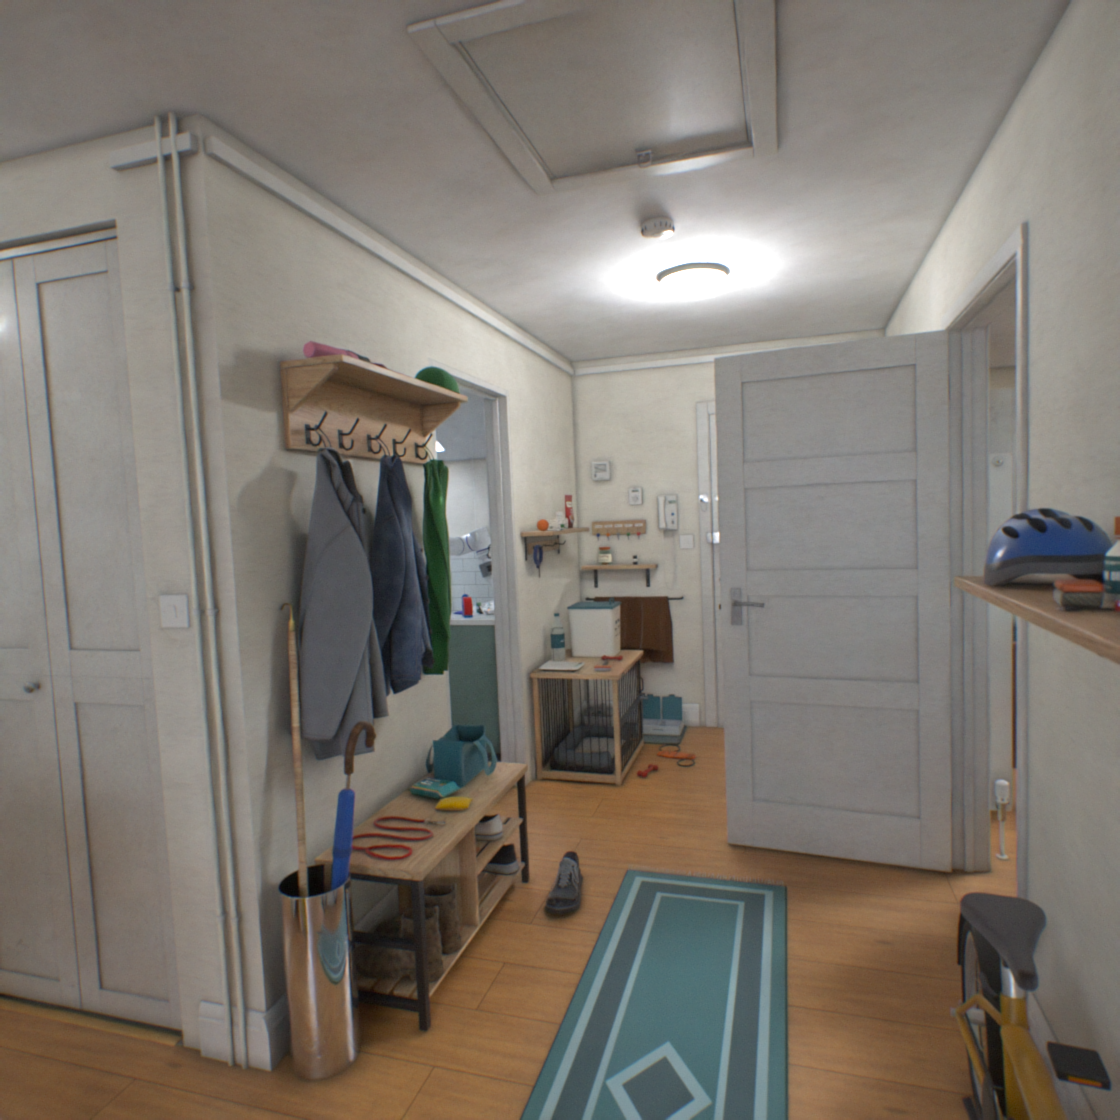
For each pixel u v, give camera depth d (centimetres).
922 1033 190.4
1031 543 124.1
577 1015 201.9
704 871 280.1
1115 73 128.1
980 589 131.0
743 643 291.9
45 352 198.2
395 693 241.3
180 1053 194.7
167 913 200.1
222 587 181.7
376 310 246.8
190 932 193.5
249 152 189.1
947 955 222.4
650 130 189.2
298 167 200.7
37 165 188.3
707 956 226.0
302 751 204.4
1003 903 139.8
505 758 377.3
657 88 170.6
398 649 231.2
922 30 153.6
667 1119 166.2
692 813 333.8
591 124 185.1
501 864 268.2
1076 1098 153.0
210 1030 191.7
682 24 148.6
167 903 199.8
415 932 197.7
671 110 180.2
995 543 132.7
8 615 209.9
